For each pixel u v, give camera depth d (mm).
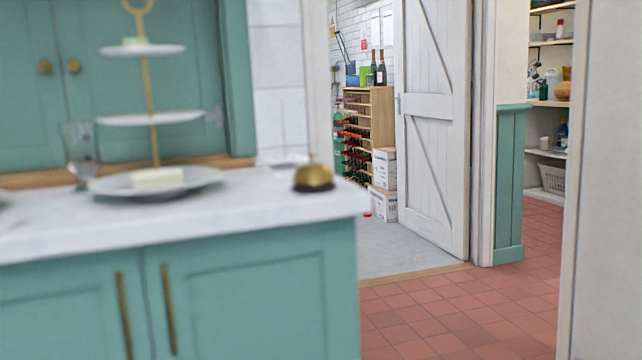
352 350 1023
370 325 2462
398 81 3800
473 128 3025
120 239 809
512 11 2851
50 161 1228
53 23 1175
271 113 1288
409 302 2685
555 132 4802
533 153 4771
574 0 4389
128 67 1243
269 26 1247
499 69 2896
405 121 3790
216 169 1073
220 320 934
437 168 3428
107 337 870
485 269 3072
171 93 1284
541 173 4682
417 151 3634
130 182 1002
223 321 936
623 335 1530
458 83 3031
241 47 1219
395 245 3575
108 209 900
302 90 1300
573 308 1790
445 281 2929
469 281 2913
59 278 828
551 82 4428
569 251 1762
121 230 807
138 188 923
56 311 844
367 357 2184
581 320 1688
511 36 2879
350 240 975
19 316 828
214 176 1017
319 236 954
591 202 1593
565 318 1817
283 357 988
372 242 3663
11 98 1180
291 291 966
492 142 2946
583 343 1690
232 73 1224
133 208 898
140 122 893
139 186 922
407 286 2885
